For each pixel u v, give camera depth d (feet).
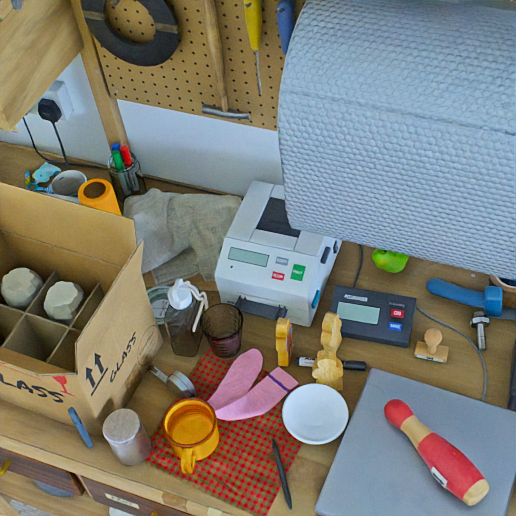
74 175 6.410
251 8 4.888
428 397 5.204
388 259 5.728
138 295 5.225
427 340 5.326
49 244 5.363
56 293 5.379
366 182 4.266
